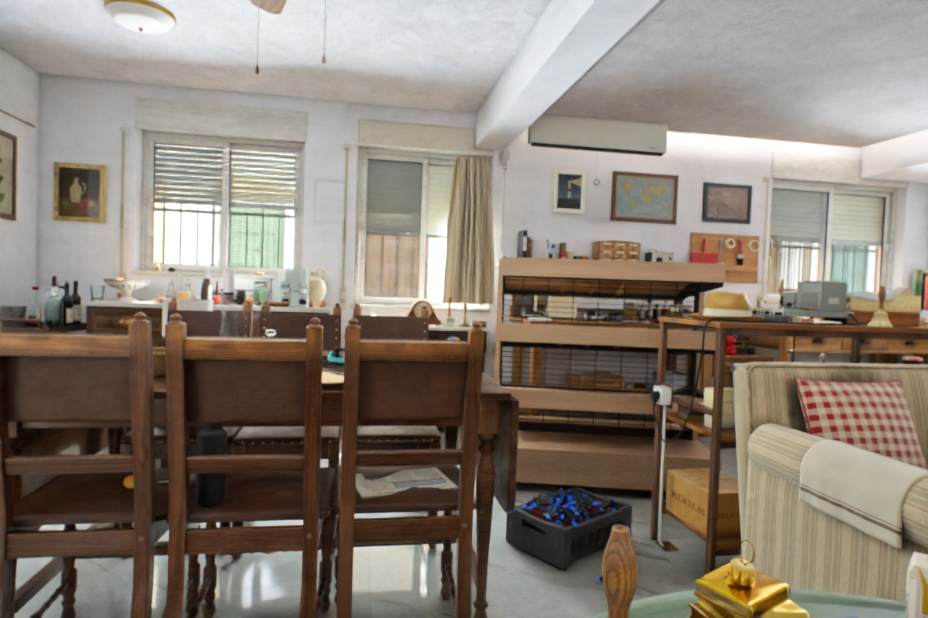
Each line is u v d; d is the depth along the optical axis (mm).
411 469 1906
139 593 1455
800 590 682
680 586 2167
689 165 5104
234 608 1915
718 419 2140
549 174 4890
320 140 4562
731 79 3644
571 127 4504
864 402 1954
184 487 1441
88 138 4281
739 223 5188
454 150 4966
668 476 2498
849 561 1570
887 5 2684
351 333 1473
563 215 4923
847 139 4885
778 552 1831
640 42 3159
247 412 1470
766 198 5203
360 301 4761
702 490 2271
